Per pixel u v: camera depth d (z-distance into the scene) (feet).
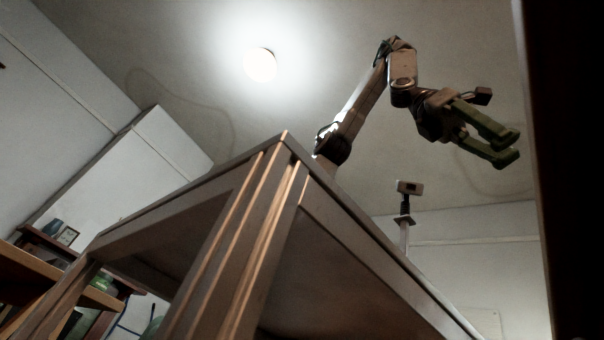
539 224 0.701
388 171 10.468
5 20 8.666
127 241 1.370
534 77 0.429
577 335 0.937
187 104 10.741
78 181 8.506
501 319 7.872
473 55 6.995
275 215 0.705
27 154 8.489
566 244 0.656
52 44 9.545
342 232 0.884
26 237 7.351
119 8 8.632
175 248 1.625
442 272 9.509
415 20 6.789
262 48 8.330
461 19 6.532
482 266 9.020
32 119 8.741
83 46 10.066
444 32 6.808
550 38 0.388
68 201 8.215
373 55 7.632
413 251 10.535
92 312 8.156
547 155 0.511
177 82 10.103
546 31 0.384
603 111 0.436
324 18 7.295
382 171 10.547
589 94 0.424
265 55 7.806
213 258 0.593
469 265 9.233
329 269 1.294
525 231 9.080
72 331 7.718
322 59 8.086
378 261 0.986
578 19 0.366
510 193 9.709
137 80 10.543
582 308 0.820
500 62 6.948
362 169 10.745
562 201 0.574
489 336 7.671
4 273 3.409
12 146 8.253
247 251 0.604
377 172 10.650
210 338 0.495
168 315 0.559
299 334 2.268
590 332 0.902
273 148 0.791
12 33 8.743
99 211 8.803
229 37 8.358
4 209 7.874
